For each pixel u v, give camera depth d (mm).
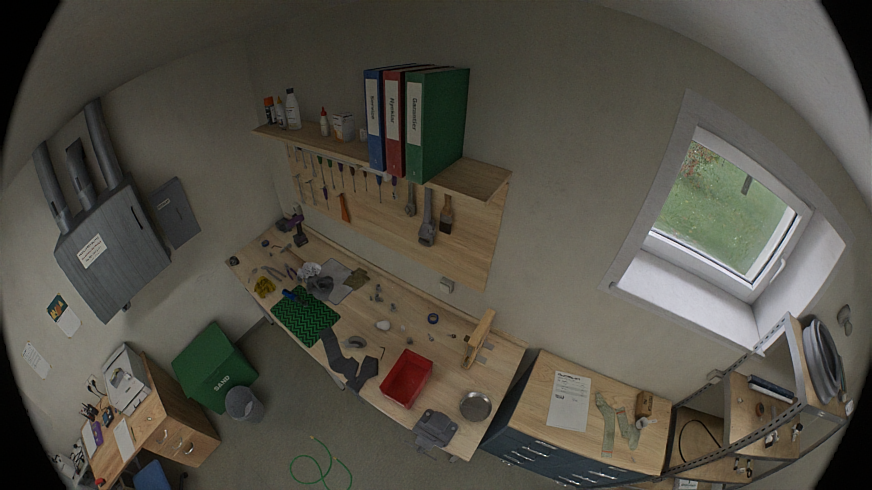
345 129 1005
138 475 512
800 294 389
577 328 1116
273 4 544
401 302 1580
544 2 529
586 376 1178
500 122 821
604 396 1082
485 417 1067
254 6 491
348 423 1728
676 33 380
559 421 1010
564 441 934
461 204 1057
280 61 1165
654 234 970
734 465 515
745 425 451
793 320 380
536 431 984
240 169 1646
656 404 995
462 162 921
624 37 476
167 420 872
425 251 1333
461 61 762
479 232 1087
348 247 1804
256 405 1545
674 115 509
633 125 598
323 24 905
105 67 221
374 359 1291
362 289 1633
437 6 676
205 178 1407
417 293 1620
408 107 660
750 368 609
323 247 1892
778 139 301
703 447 713
